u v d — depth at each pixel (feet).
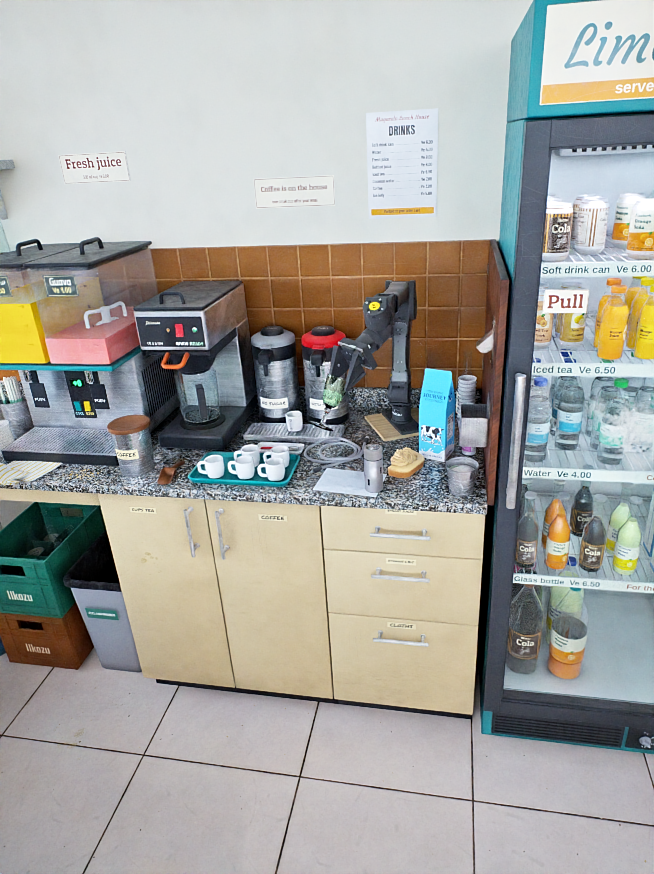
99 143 6.574
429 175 6.116
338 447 6.310
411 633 6.090
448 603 5.848
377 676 6.423
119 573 6.461
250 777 6.275
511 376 4.676
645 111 3.905
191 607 6.483
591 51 3.723
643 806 5.800
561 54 3.757
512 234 4.674
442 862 5.446
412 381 7.056
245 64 5.997
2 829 5.923
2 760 6.603
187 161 6.488
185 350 5.975
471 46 5.600
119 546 6.298
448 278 6.491
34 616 7.369
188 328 5.756
